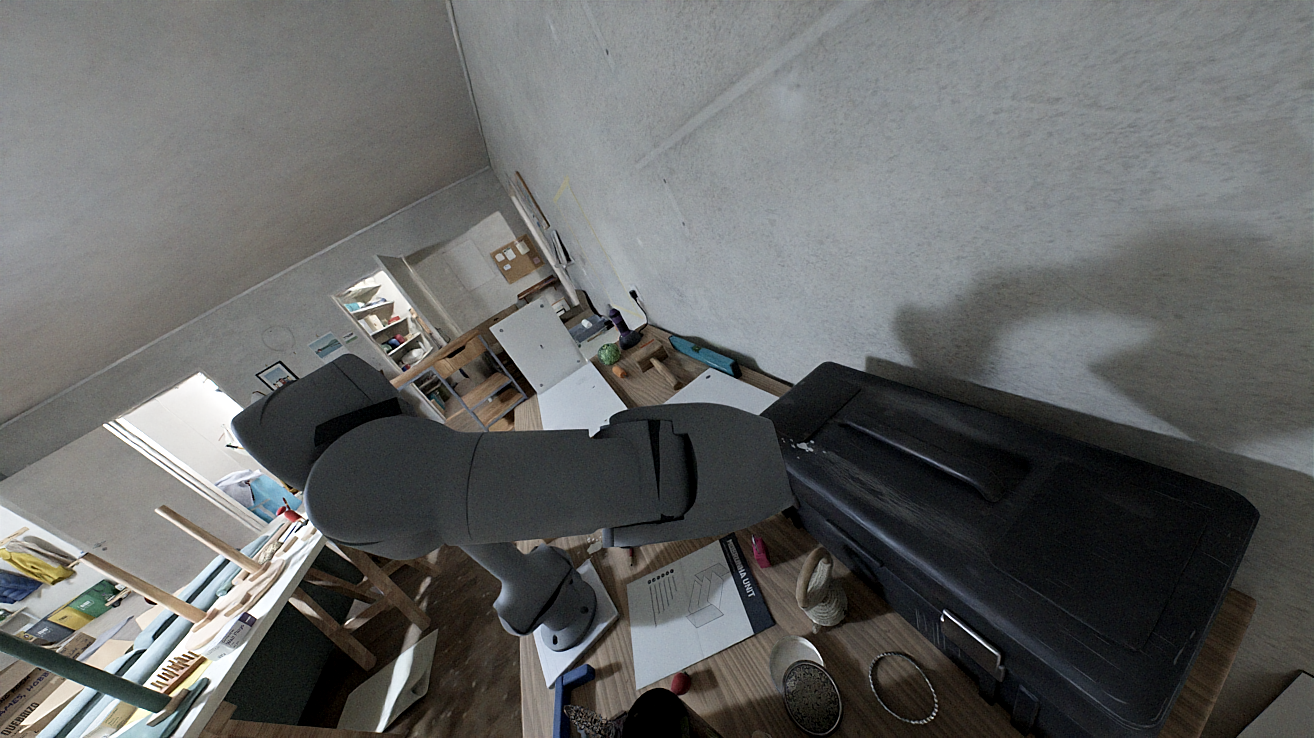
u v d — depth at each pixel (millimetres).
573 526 182
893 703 310
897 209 372
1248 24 149
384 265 3071
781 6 346
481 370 4132
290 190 2126
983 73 249
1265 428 216
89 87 935
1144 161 204
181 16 914
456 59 1828
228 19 998
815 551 365
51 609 4413
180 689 782
